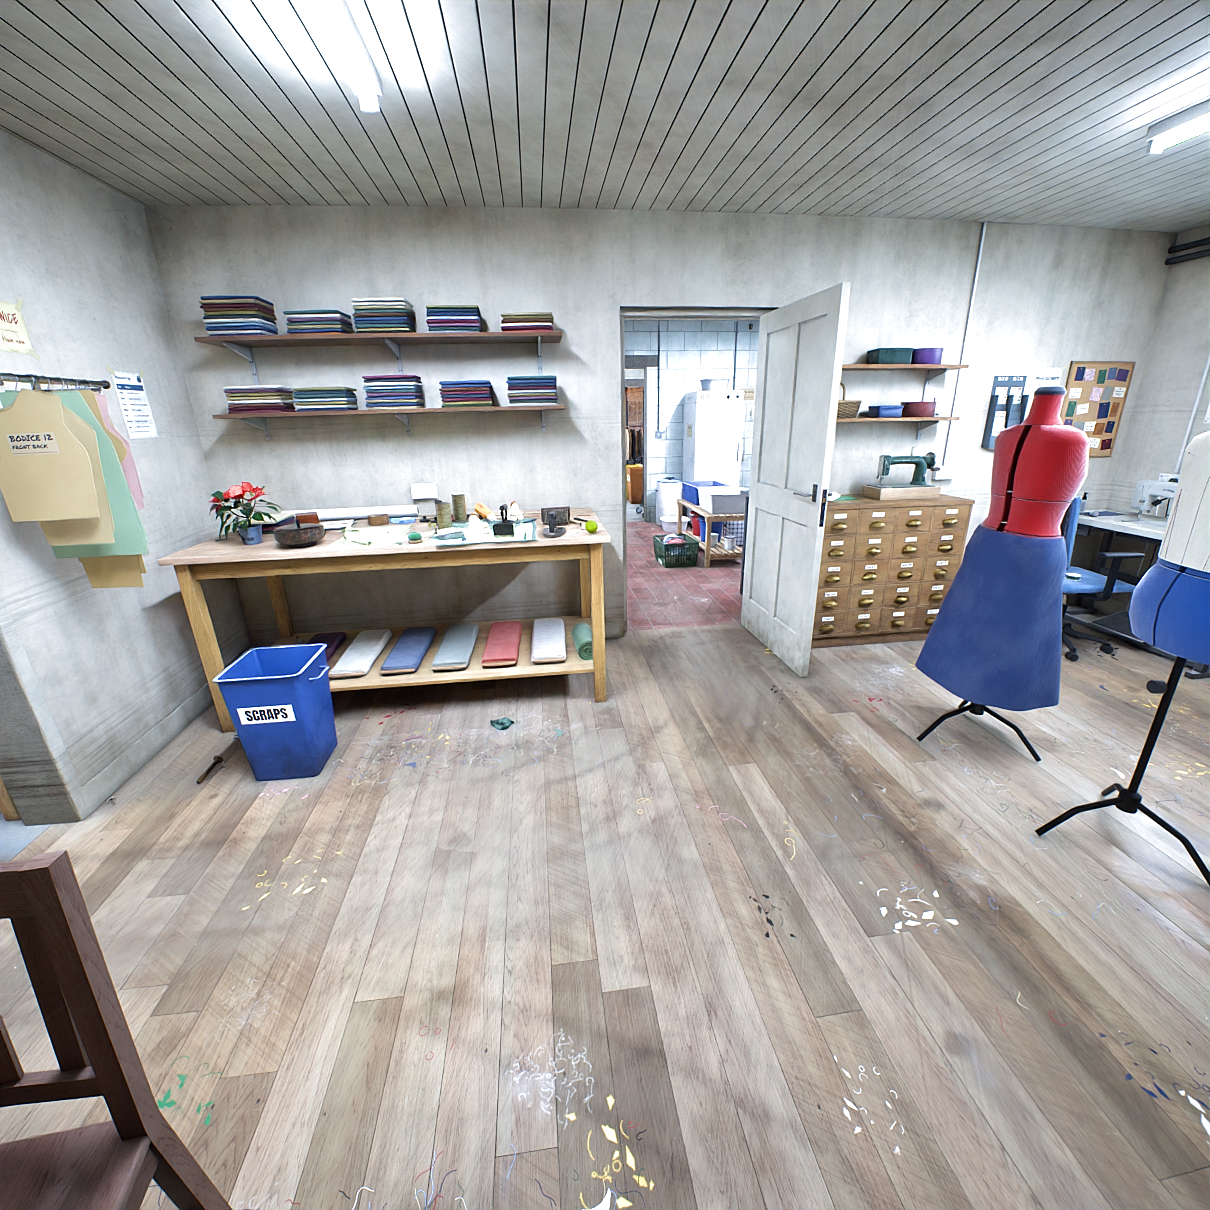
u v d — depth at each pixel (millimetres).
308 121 1948
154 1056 1277
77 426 1781
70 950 686
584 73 1725
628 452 13569
